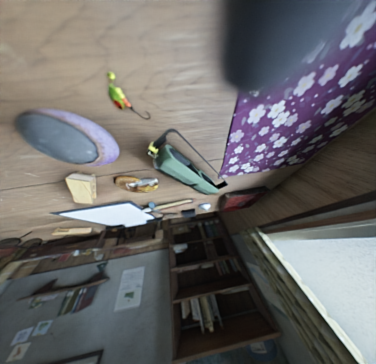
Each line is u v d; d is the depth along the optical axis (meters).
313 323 0.404
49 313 1.073
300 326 0.466
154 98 0.120
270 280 0.596
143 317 1.003
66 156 0.102
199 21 0.084
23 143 0.138
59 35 0.079
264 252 0.559
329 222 0.295
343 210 0.275
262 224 0.623
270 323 0.797
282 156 0.261
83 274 1.312
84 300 1.042
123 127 0.142
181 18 0.081
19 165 0.163
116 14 0.076
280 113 0.162
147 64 0.098
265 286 0.800
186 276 1.207
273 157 0.258
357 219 0.243
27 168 0.170
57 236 0.528
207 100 0.131
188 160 0.209
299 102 0.152
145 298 1.102
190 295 0.944
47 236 0.500
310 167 0.317
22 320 1.050
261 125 0.175
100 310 1.061
